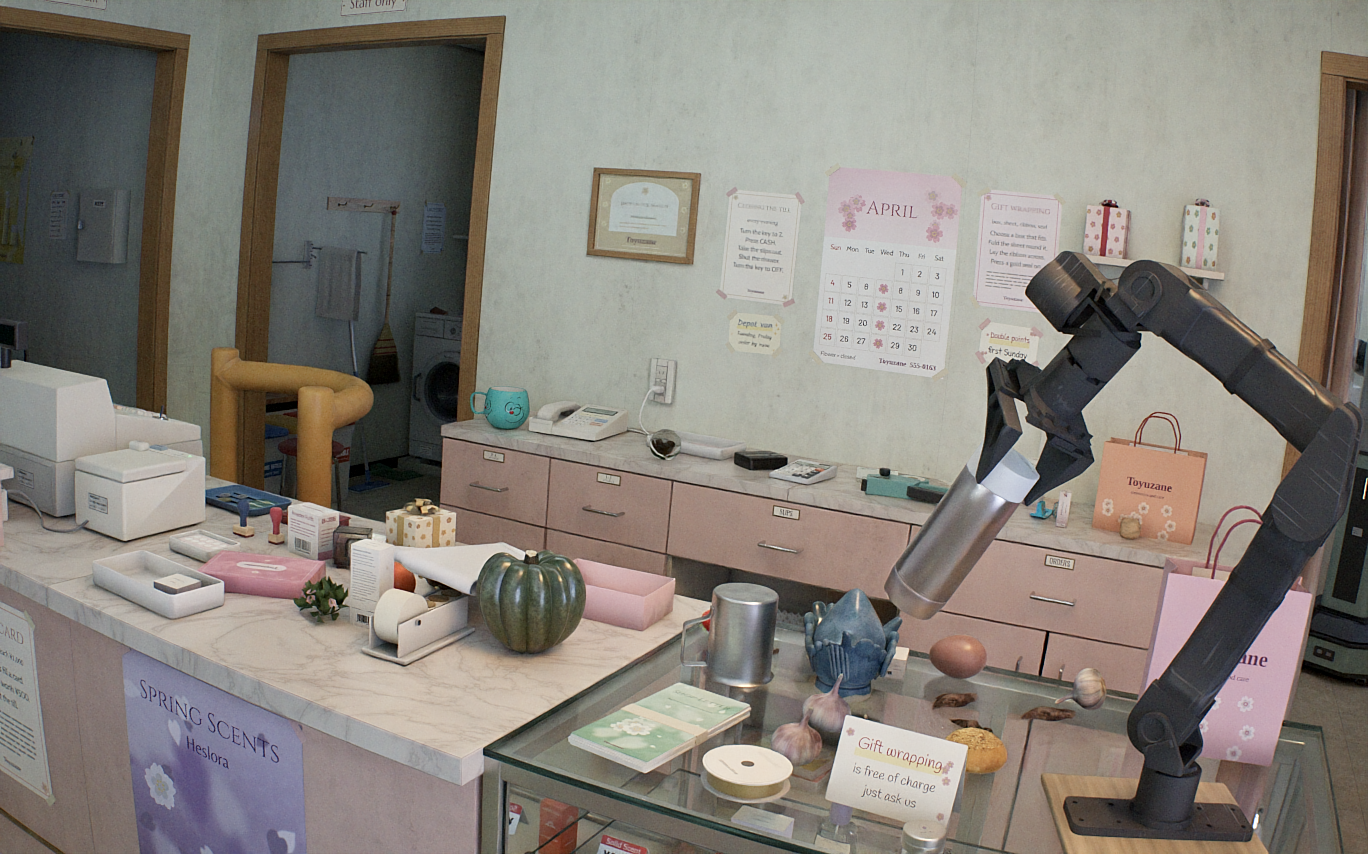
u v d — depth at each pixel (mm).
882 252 2963
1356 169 2571
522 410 3121
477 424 3184
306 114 5532
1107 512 2512
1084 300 1071
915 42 2856
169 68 3811
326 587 1501
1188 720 1004
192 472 1833
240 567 1594
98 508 1727
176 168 3913
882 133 2926
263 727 1336
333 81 5660
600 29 3255
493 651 1457
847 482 2826
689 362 3245
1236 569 981
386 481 6288
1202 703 996
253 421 4101
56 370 1904
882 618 3058
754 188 3102
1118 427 2738
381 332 6307
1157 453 2441
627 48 3224
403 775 1239
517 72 3395
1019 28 2730
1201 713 1045
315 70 5525
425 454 6624
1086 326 1070
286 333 5682
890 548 2605
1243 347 963
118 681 1474
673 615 1666
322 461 2464
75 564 1578
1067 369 1082
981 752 1191
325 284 5621
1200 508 2662
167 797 1455
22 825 1679
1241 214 2539
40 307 4644
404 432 6688
